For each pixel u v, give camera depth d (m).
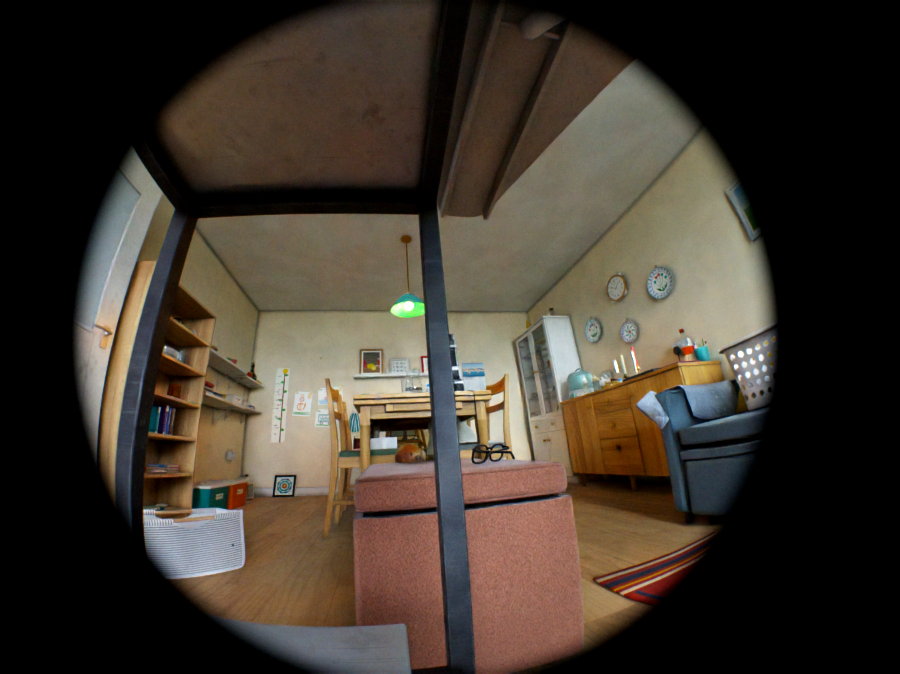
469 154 0.467
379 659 0.138
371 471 0.646
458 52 0.244
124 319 1.446
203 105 0.278
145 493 1.696
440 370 0.341
